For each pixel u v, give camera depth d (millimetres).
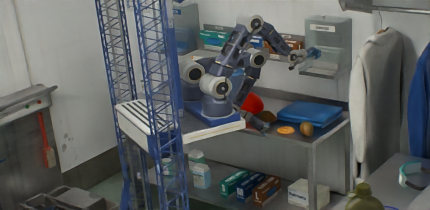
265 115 3863
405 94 3743
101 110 4964
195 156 4560
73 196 4530
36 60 4419
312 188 3746
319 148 4227
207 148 4804
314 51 3573
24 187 4476
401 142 3873
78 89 4749
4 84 4262
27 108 4271
